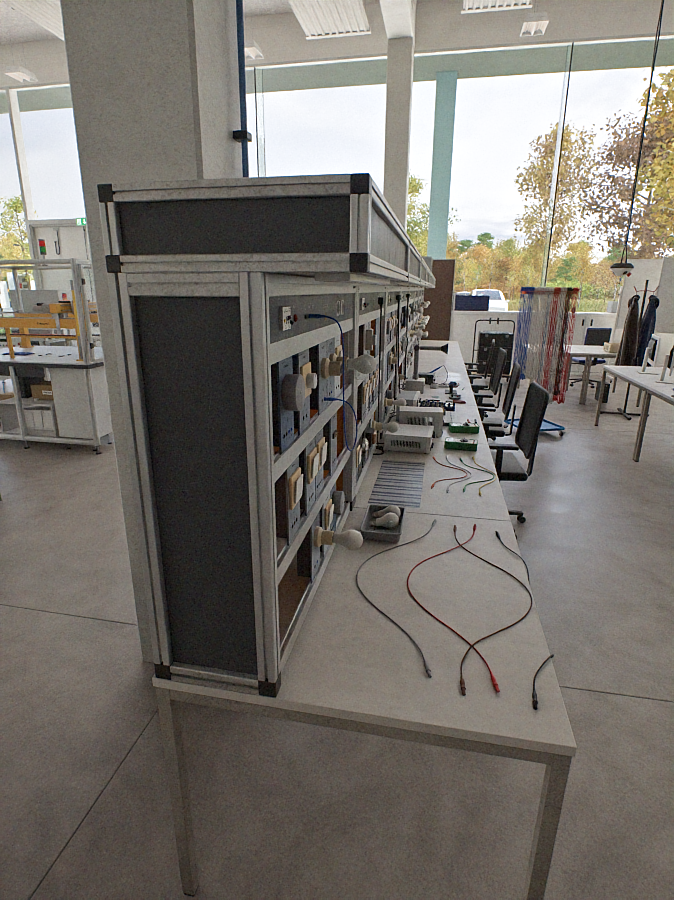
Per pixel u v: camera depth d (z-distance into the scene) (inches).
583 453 205.42
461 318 400.35
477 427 123.93
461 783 67.63
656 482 174.68
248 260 33.24
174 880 56.14
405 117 364.60
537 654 49.05
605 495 163.40
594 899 54.45
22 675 86.01
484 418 182.70
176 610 43.82
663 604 106.55
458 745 41.36
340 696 43.90
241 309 34.29
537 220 1584.74
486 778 68.34
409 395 137.12
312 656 48.69
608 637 96.37
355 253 31.79
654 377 206.89
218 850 59.27
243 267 33.44
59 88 457.88
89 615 102.09
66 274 479.53
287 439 44.51
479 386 202.00
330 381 61.05
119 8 59.94
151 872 56.90
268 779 68.08
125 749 72.34
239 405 37.05
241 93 70.64
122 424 76.50
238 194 32.16
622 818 63.00
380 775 68.74
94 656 90.70
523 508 153.43
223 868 57.40
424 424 121.27
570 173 1516.67
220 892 55.05
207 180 32.29
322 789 66.75
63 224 462.86
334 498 66.57
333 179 30.79
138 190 33.62
